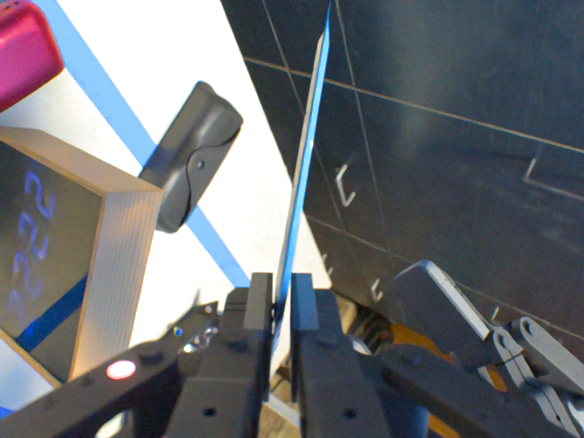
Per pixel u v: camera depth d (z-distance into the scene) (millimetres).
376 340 2451
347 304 2138
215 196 621
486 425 89
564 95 548
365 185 997
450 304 191
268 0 700
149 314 600
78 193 311
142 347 108
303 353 110
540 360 202
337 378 101
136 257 331
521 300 1024
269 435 1985
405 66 652
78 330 317
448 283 195
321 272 992
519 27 511
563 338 1059
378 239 1190
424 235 1031
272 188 724
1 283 370
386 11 594
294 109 909
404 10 577
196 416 83
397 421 107
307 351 111
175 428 80
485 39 546
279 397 2058
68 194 317
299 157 147
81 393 96
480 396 97
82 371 329
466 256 1001
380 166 902
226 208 649
